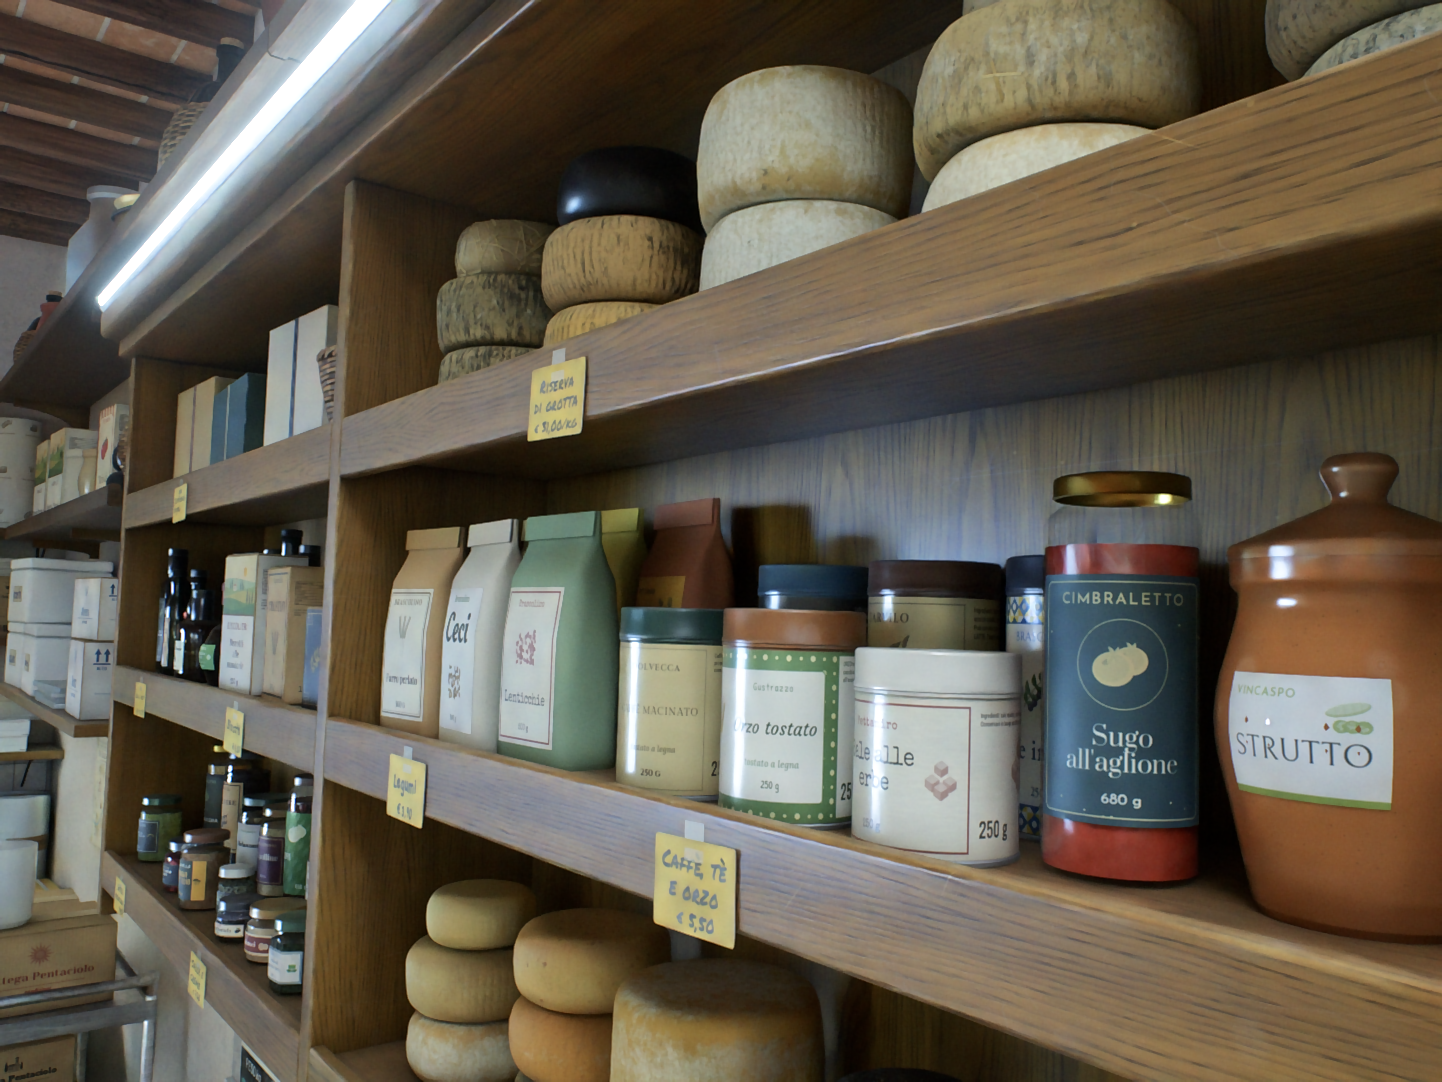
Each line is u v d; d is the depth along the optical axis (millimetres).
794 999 781
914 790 557
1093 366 662
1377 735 430
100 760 3330
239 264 1465
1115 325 573
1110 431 717
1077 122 568
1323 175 385
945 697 556
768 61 896
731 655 670
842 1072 866
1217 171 416
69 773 3752
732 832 613
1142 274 438
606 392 744
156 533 2029
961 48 586
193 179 1789
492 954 1056
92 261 2330
